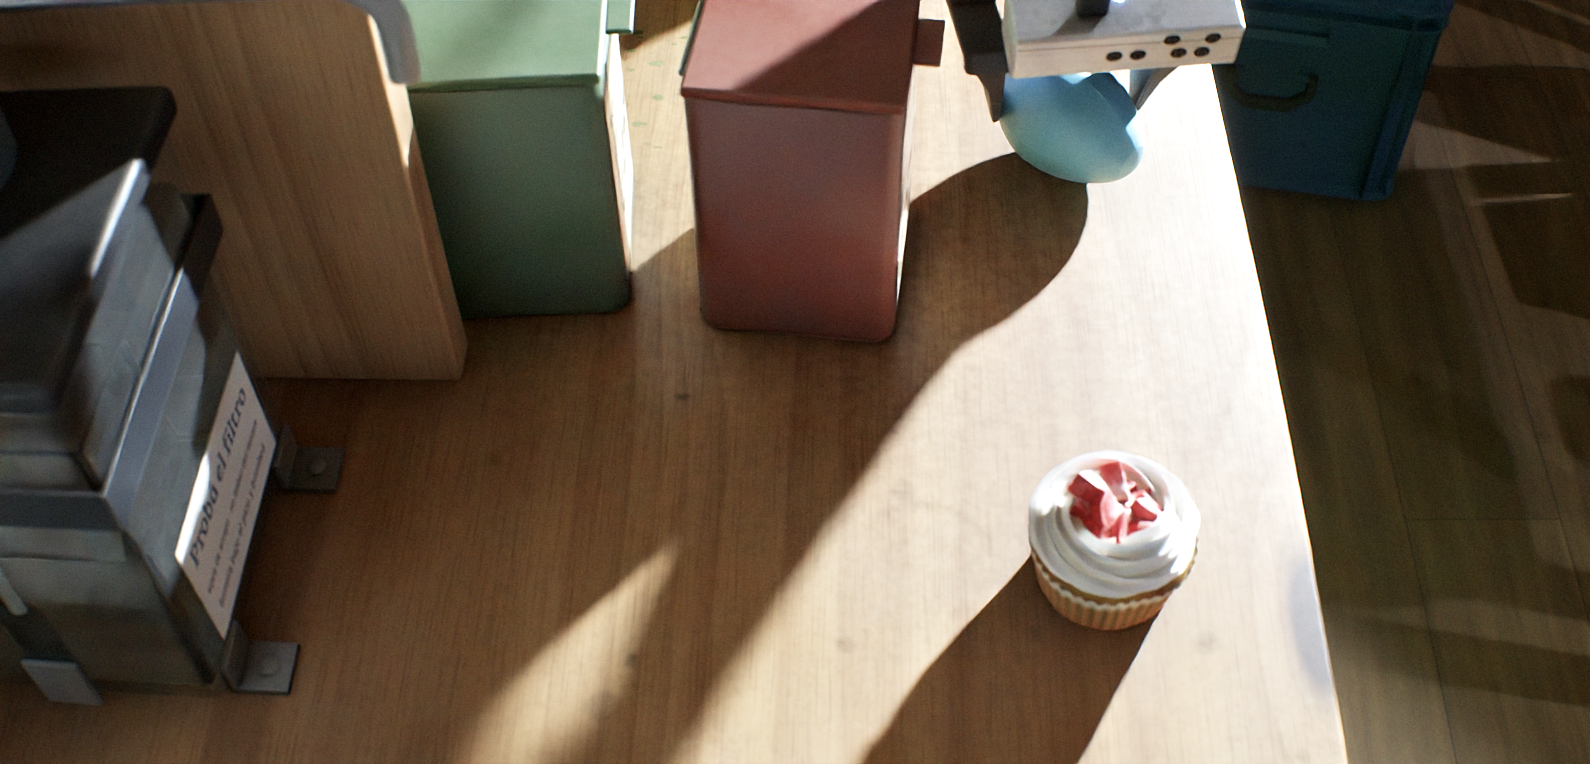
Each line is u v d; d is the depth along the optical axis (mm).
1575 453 1800
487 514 661
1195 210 775
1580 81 2231
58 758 584
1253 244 2010
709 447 684
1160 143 805
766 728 600
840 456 681
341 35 557
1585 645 1635
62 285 473
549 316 730
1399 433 1820
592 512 662
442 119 635
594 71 623
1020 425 691
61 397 457
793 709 605
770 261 685
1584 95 2211
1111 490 613
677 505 665
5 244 485
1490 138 2146
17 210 495
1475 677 1614
